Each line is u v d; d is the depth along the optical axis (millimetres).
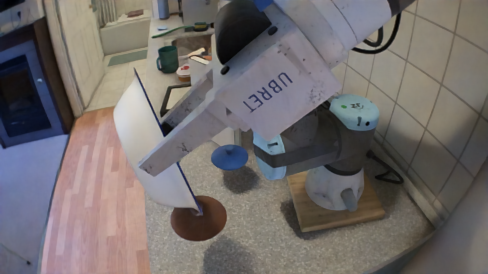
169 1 2182
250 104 153
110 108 2646
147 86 995
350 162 461
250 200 569
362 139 430
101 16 3581
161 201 265
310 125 399
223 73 152
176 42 1453
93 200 1686
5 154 2052
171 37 1480
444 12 366
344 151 429
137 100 241
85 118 2515
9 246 1269
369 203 522
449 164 430
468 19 317
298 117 162
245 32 149
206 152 693
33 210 1557
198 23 1534
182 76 993
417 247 481
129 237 1472
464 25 330
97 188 1777
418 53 467
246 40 153
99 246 1399
